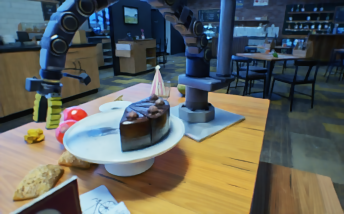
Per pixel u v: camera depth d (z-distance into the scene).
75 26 0.466
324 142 2.239
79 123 0.625
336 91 4.192
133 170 0.572
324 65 7.508
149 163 0.606
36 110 0.499
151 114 0.510
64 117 0.793
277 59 3.090
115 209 0.436
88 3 0.473
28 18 3.349
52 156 0.651
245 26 10.414
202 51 0.809
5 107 2.559
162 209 0.461
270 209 0.825
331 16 8.885
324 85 4.660
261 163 1.114
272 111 3.101
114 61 5.325
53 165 0.551
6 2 3.056
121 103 1.089
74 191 0.192
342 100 3.637
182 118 0.896
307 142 2.235
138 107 0.554
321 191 0.921
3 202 0.476
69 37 0.468
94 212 0.443
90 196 0.482
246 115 0.985
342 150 2.090
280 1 9.503
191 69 0.839
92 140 0.533
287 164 1.860
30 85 0.441
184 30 0.742
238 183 0.543
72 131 0.579
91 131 0.579
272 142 2.229
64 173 0.574
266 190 0.924
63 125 0.668
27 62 2.711
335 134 2.417
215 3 10.699
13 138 0.757
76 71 3.396
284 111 3.105
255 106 1.106
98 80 3.848
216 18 10.856
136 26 5.854
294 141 2.253
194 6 11.186
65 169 0.591
